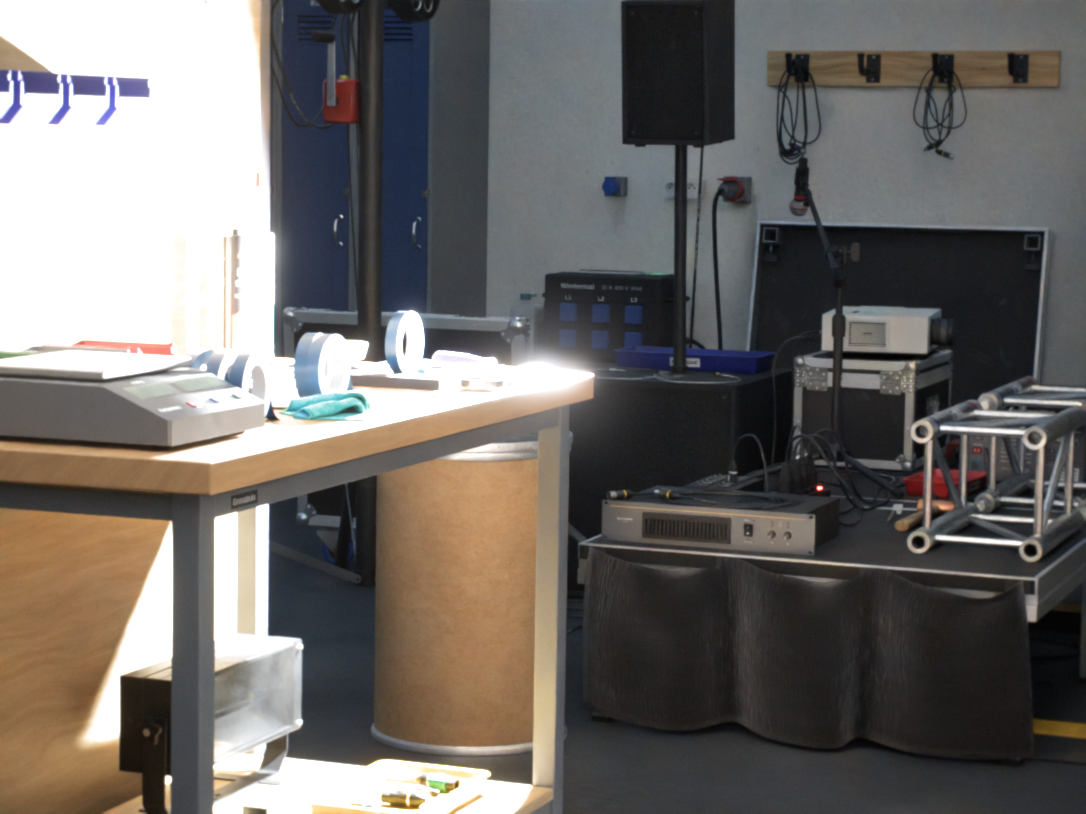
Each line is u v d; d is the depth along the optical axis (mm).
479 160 9508
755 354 7607
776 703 5575
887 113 9031
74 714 4157
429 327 7459
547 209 9520
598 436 7259
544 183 9516
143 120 4255
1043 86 8808
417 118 9129
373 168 6572
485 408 3898
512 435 4098
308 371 3763
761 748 5592
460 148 9342
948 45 8933
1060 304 8874
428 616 5472
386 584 5548
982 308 8894
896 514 6275
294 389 3992
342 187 9259
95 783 4228
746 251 9260
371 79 6548
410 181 9161
